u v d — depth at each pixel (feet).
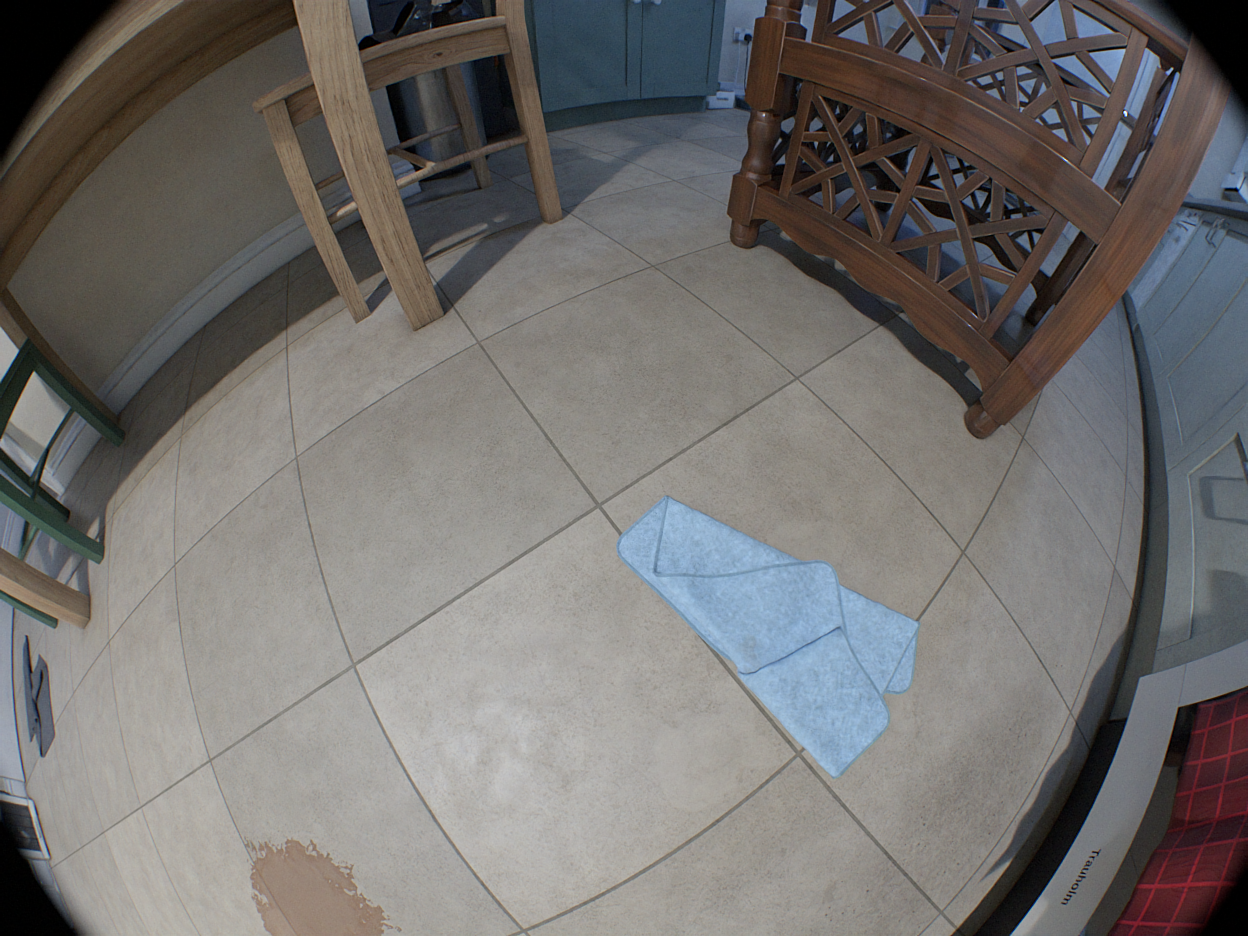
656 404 1.657
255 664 1.073
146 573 1.158
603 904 0.813
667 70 3.536
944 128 0.879
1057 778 0.835
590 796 0.995
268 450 1.542
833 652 1.158
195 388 1.808
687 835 0.936
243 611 1.166
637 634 1.238
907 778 0.974
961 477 1.532
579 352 1.793
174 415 1.697
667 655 1.208
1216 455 0.698
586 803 0.984
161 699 0.875
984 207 2.108
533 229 2.382
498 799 0.972
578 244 2.265
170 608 1.103
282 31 0.782
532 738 1.074
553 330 1.866
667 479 1.496
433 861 0.838
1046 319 1.008
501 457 1.529
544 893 0.823
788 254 2.293
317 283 2.250
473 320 1.916
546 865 0.874
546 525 1.404
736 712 1.123
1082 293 0.802
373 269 2.254
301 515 1.387
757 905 0.800
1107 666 1.031
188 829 0.593
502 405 1.647
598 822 0.955
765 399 1.686
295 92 0.765
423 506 1.425
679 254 2.217
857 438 1.607
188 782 0.725
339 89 0.736
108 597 1.025
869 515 1.439
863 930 0.692
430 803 0.940
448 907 0.755
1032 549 1.359
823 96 1.200
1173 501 1.056
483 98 3.245
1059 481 1.545
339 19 0.482
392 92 2.179
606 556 1.357
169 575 1.180
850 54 0.910
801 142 1.457
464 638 1.210
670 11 2.719
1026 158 0.687
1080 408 1.863
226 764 0.838
